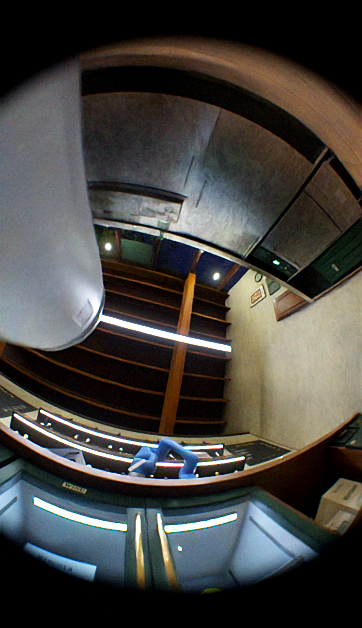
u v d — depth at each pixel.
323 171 0.248
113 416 2.570
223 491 0.251
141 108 0.203
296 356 1.727
